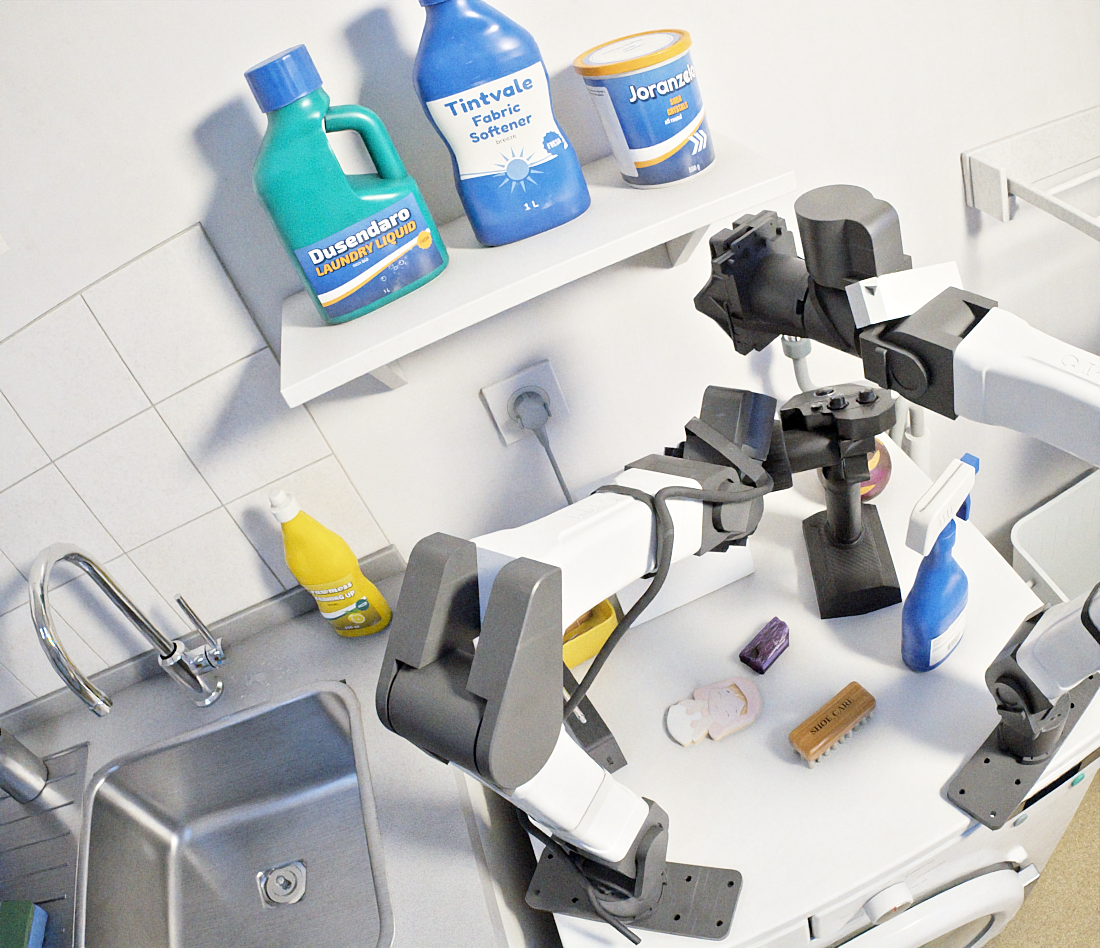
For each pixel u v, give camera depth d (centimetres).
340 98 74.2
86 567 85.3
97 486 90.2
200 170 74.7
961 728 69.3
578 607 49.1
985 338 45.7
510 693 42.0
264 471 94.5
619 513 52.5
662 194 71.4
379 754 85.7
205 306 81.9
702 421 65.6
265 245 80.8
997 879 75.3
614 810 57.9
